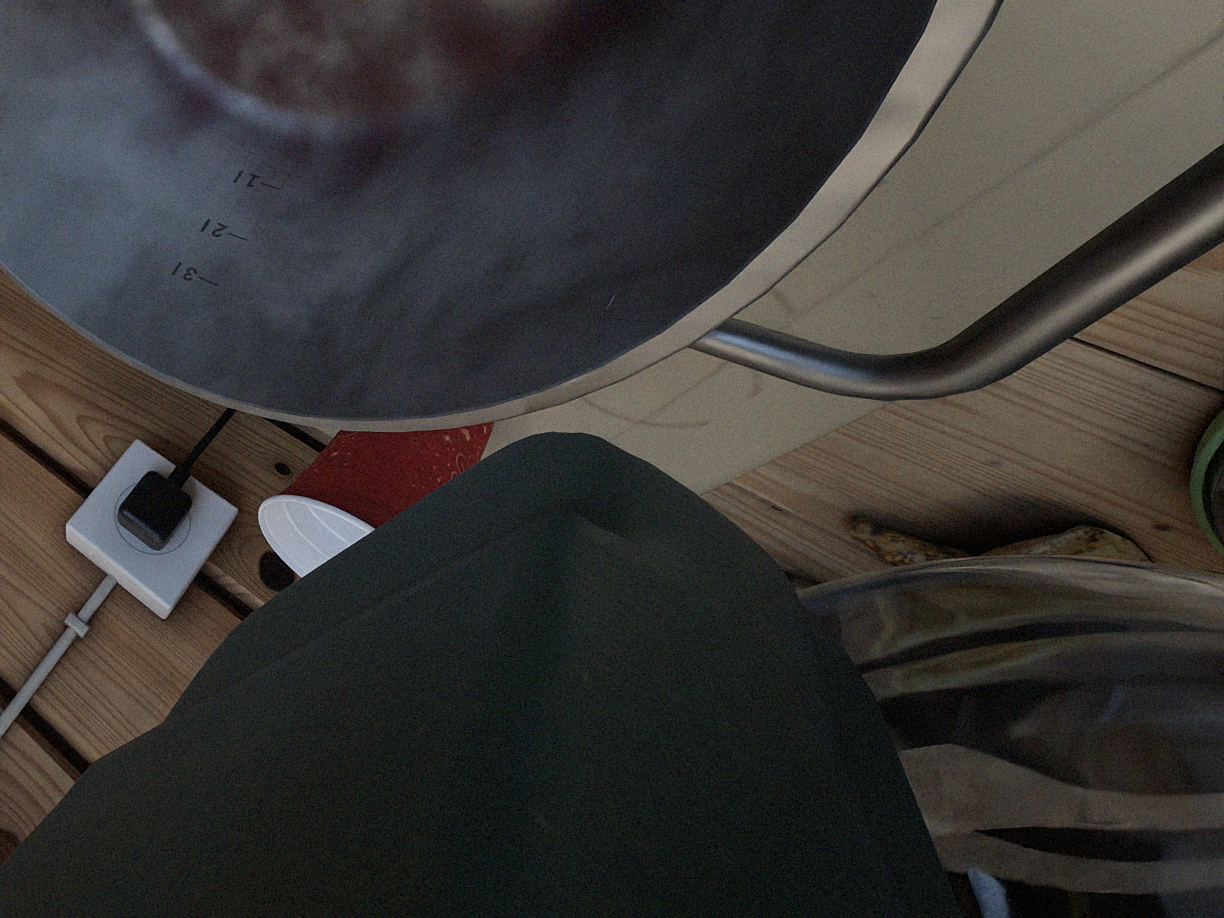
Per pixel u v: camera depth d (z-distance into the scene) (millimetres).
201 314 270
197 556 428
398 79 249
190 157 300
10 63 292
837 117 99
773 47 119
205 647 427
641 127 158
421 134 250
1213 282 189
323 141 280
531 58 214
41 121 300
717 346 135
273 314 253
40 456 529
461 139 233
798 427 239
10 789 390
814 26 108
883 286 199
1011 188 170
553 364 155
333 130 277
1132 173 156
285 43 270
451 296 200
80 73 302
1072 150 160
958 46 83
